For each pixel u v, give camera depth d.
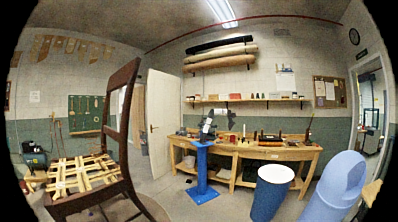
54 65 0.716
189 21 1.689
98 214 0.303
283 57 1.451
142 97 3.008
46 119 0.662
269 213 0.703
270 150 1.145
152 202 0.605
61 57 0.821
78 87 1.310
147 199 0.626
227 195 1.400
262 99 1.525
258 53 1.665
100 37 1.509
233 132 1.910
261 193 0.797
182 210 1.098
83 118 1.401
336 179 0.241
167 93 2.138
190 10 1.388
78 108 1.329
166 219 0.465
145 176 1.833
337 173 0.257
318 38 1.005
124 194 0.564
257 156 1.257
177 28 1.888
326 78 1.052
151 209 0.531
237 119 1.908
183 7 1.303
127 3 0.944
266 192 0.753
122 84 0.409
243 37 1.601
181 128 1.876
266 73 1.630
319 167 1.092
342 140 0.857
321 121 1.152
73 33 0.883
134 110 3.282
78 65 1.229
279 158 1.099
